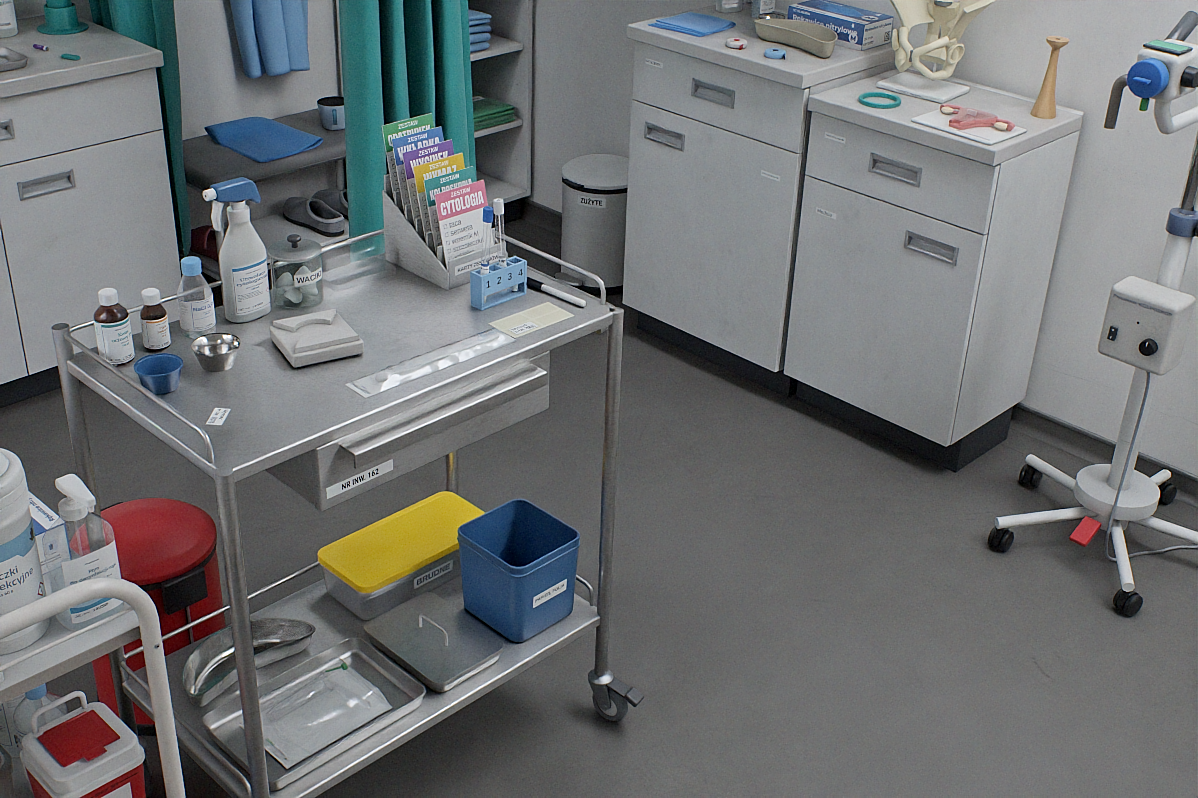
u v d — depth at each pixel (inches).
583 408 146.25
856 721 106.27
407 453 81.12
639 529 127.43
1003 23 132.24
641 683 109.23
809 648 113.58
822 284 138.17
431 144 93.60
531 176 187.51
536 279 93.44
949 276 127.36
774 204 138.59
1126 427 121.28
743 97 136.93
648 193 150.50
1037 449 142.01
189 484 131.44
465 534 99.37
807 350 142.38
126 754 75.58
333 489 77.95
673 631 114.90
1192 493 134.19
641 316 161.78
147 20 140.50
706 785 99.99
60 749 75.00
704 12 148.67
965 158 122.20
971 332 128.67
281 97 171.50
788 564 123.49
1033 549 126.70
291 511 128.12
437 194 90.13
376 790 98.54
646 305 156.48
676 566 122.70
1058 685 110.62
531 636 98.55
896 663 112.30
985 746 104.37
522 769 100.77
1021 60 132.17
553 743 103.17
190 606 98.91
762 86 134.83
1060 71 129.78
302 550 122.95
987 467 138.69
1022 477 135.24
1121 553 120.15
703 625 115.70
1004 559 125.21
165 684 72.79
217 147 159.38
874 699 108.49
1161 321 112.11
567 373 152.78
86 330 143.05
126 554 96.58
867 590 120.58
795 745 103.81
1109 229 131.48
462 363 82.84
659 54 142.85
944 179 124.39
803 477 135.98
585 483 133.80
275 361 82.30
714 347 155.01
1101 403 138.08
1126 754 104.12
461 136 132.34
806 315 140.95
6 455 67.63
